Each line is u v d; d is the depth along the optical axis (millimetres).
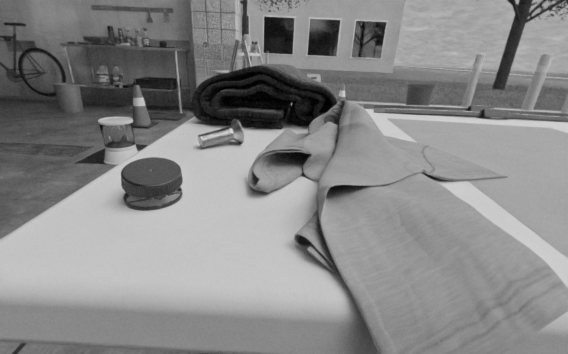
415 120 537
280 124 422
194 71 4551
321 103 405
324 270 147
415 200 187
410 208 177
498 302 126
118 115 3928
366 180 212
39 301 132
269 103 428
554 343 132
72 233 167
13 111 3877
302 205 210
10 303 133
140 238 165
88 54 4435
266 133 400
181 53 4453
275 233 175
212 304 131
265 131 411
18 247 153
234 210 199
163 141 344
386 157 260
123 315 133
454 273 136
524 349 134
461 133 452
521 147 388
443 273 137
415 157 321
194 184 236
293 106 494
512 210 216
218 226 180
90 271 139
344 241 154
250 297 132
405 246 154
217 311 131
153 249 156
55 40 4433
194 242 164
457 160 316
